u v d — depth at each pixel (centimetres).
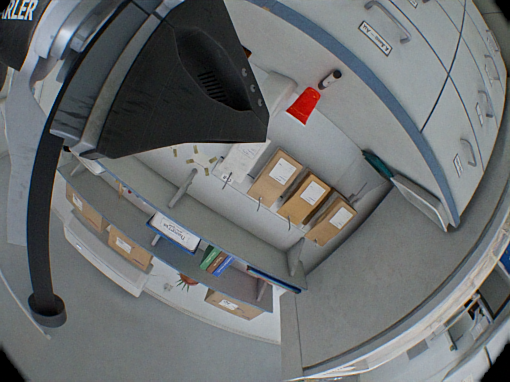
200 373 90.7
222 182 88.6
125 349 74.8
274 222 94.9
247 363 118.1
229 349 124.6
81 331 60.7
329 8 20.9
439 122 25.6
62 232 105.5
